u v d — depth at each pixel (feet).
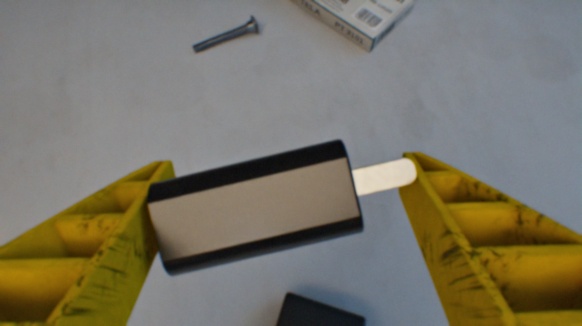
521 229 0.251
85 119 1.282
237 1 1.497
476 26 1.441
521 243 0.253
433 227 0.257
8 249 0.234
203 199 0.268
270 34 1.428
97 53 1.395
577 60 1.375
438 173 0.296
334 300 1.046
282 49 1.399
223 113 1.289
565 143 1.239
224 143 1.243
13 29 1.444
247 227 0.267
